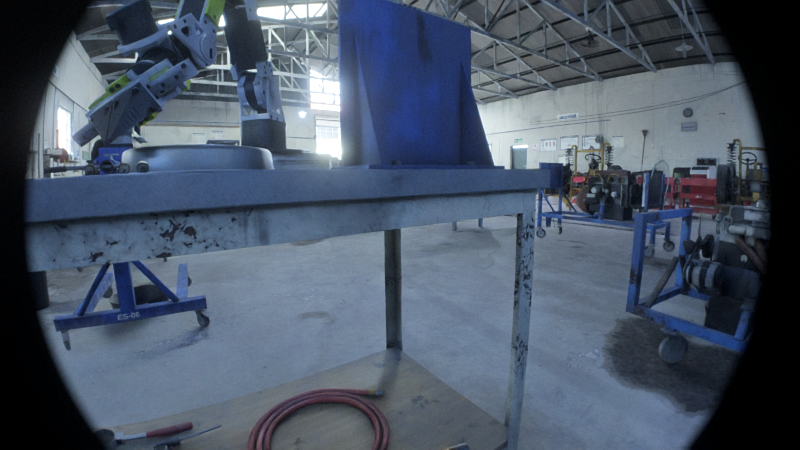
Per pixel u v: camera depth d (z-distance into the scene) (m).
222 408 0.848
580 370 1.318
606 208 3.473
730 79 7.605
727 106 7.847
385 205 0.474
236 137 11.107
